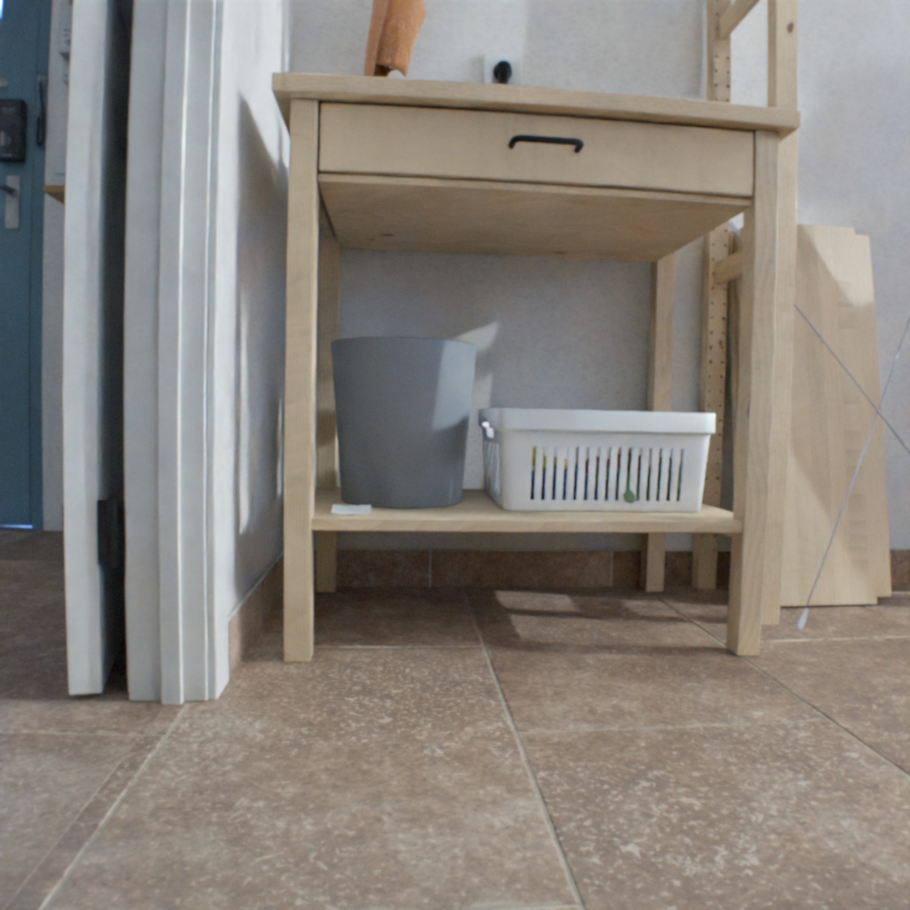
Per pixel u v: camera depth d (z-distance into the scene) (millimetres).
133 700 870
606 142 1029
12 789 647
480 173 1015
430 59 1461
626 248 1365
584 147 1026
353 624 1229
